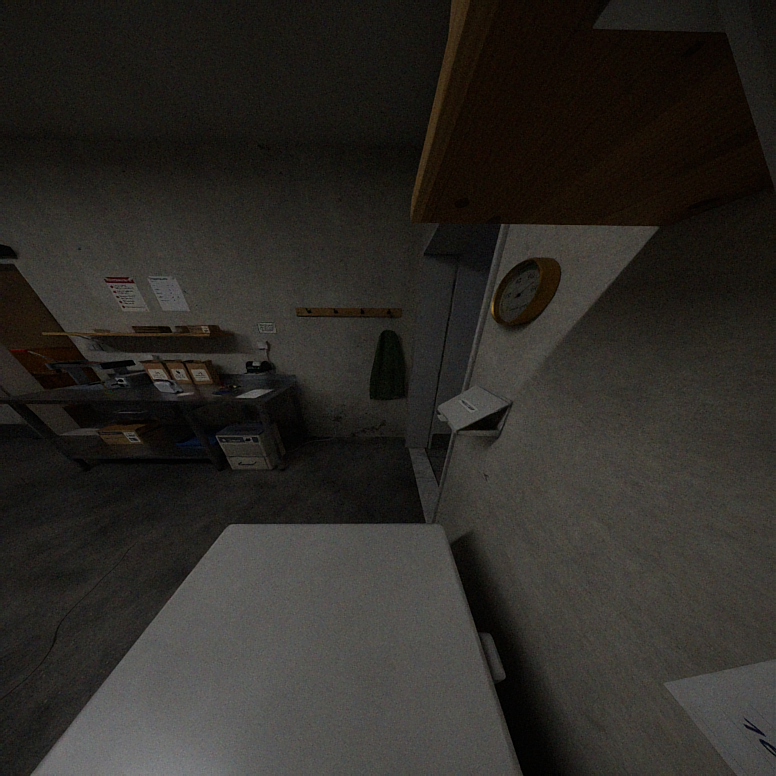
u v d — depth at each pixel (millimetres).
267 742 231
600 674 230
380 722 244
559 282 288
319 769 217
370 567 404
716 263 153
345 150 1119
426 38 700
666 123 90
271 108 925
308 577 386
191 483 1487
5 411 1897
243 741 232
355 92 861
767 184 127
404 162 1144
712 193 135
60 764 219
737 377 143
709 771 154
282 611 339
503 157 109
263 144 1105
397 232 1301
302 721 244
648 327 191
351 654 295
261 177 1169
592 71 73
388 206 1238
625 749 207
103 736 234
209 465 1686
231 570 397
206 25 675
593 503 239
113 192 1195
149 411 1288
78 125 1010
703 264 159
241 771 216
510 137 98
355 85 836
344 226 1284
